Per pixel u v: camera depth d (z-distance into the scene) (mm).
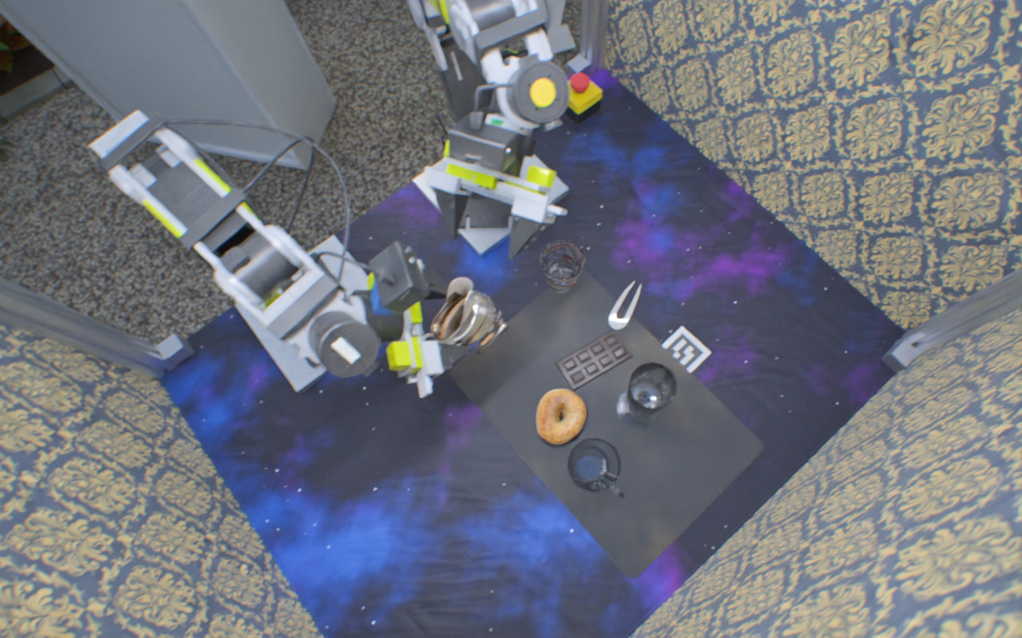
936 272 872
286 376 986
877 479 618
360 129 2202
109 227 2078
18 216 2101
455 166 692
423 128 2197
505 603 877
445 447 958
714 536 904
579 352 1000
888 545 469
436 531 914
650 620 845
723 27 892
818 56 792
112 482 687
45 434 643
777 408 969
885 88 745
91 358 853
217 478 933
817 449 945
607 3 1064
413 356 660
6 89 2286
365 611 877
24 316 748
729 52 915
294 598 873
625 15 1055
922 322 963
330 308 573
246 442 967
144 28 1612
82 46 1753
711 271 1056
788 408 969
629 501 920
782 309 1029
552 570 892
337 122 2215
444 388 992
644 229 1088
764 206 1097
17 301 716
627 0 1024
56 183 2147
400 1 2421
